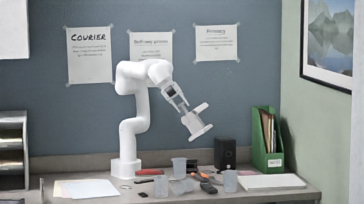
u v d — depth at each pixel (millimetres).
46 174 3681
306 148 3534
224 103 3841
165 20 3717
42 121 3672
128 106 3745
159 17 3709
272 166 3637
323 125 3308
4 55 3266
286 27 3764
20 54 3279
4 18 3243
